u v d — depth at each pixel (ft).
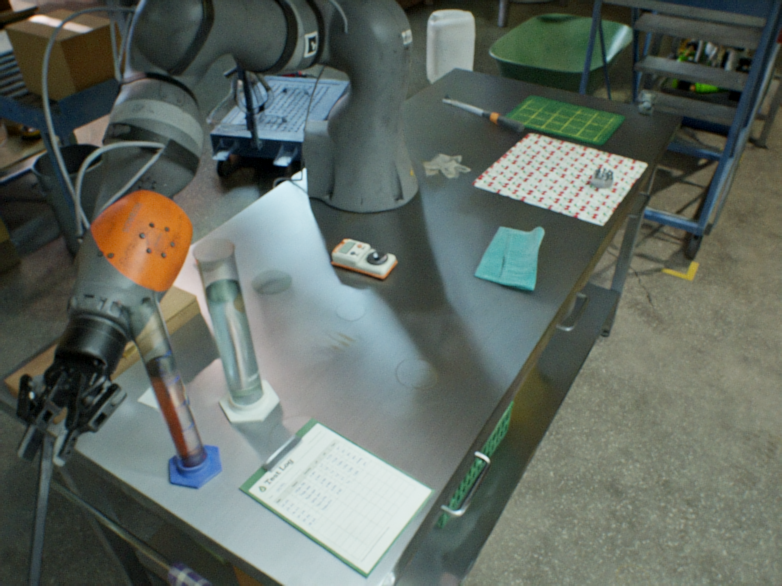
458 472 3.112
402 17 4.156
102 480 6.304
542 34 11.620
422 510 2.908
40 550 2.239
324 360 3.640
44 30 6.852
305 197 4.997
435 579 4.787
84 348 2.523
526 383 6.294
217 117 12.760
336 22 4.115
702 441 6.632
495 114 5.935
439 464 3.099
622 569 5.583
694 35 9.099
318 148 4.768
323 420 3.309
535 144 5.659
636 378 7.318
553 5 18.576
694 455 6.499
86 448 3.176
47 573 5.568
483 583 5.499
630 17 17.704
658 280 8.694
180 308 3.798
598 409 6.973
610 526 5.902
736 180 10.766
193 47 3.246
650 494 6.157
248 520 2.872
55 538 5.825
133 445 3.190
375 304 4.012
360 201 4.782
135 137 2.932
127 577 4.783
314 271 4.273
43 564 5.632
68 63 6.751
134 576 4.833
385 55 4.125
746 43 8.812
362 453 3.137
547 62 11.619
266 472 3.056
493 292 4.096
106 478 3.146
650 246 9.303
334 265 4.323
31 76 7.227
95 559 5.671
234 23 3.325
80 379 2.499
